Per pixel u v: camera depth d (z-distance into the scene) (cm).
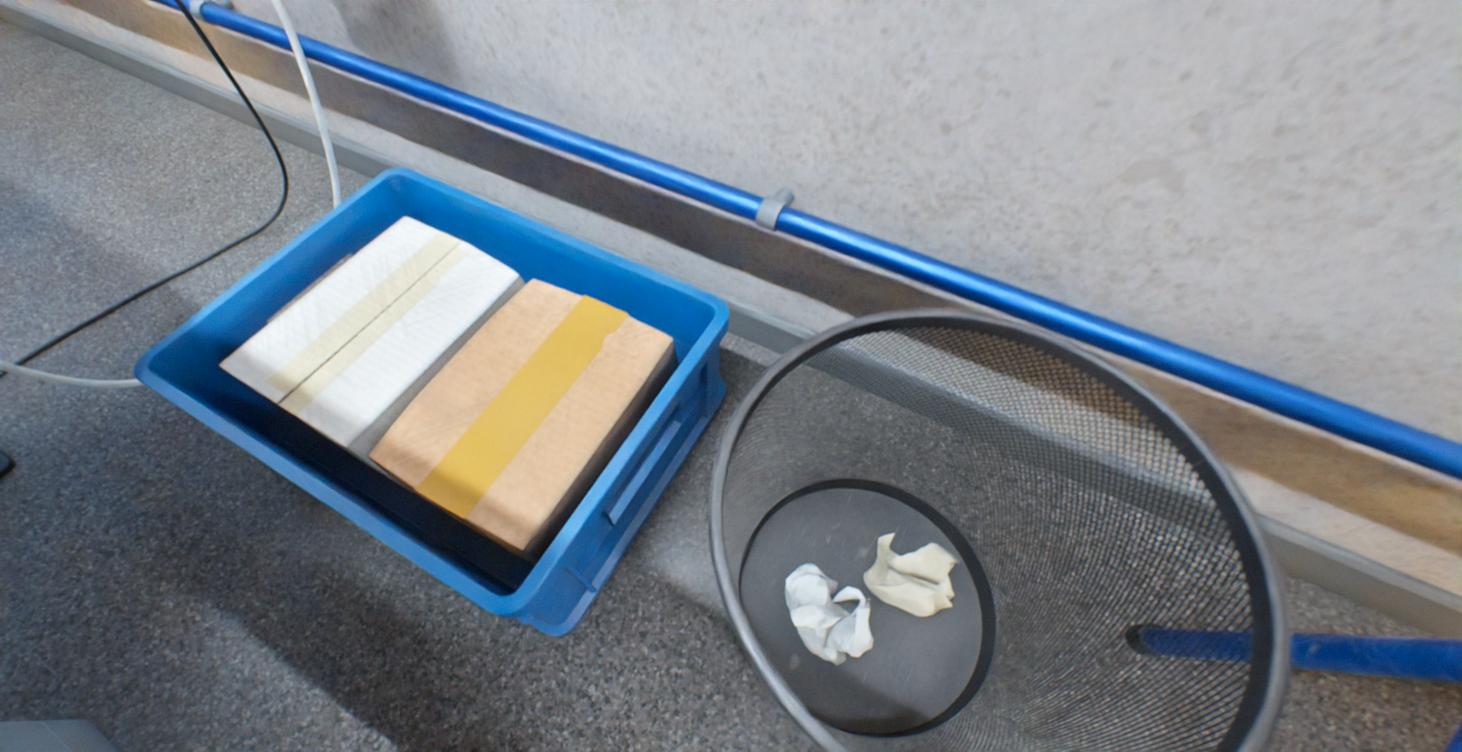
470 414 48.2
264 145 90.1
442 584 54.3
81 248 78.8
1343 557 48.8
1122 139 32.8
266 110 85.5
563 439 46.8
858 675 49.3
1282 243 32.9
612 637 51.6
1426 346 33.4
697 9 39.4
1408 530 44.3
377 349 51.8
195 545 56.7
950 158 38.8
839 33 35.9
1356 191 29.3
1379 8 24.1
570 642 51.4
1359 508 44.9
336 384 50.0
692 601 53.1
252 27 63.5
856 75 37.5
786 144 44.6
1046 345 34.4
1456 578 45.6
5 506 59.2
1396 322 33.2
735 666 50.2
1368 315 33.7
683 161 51.6
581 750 47.1
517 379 49.9
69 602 54.0
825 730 23.8
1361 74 25.9
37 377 52.7
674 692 49.2
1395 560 47.3
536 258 60.4
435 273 56.5
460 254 57.7
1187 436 30.7
